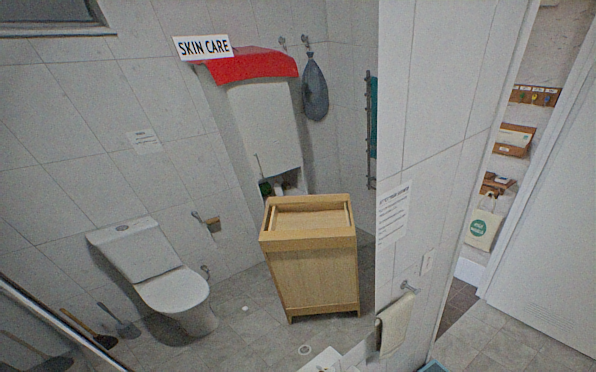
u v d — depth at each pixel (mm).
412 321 1496
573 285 2005
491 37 780
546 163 1784
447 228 1195
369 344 1252
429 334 1862
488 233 2327
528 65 1709
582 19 1505
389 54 587
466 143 955
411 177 836
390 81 619
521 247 2106
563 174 1718
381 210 811
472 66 783
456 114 837
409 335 1582
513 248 2151
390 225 882
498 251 2295
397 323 1129
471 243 2492
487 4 712
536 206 1898
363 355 1268
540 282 2150
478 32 736
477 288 2759
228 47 278
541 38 1625
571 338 2229
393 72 613
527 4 818
